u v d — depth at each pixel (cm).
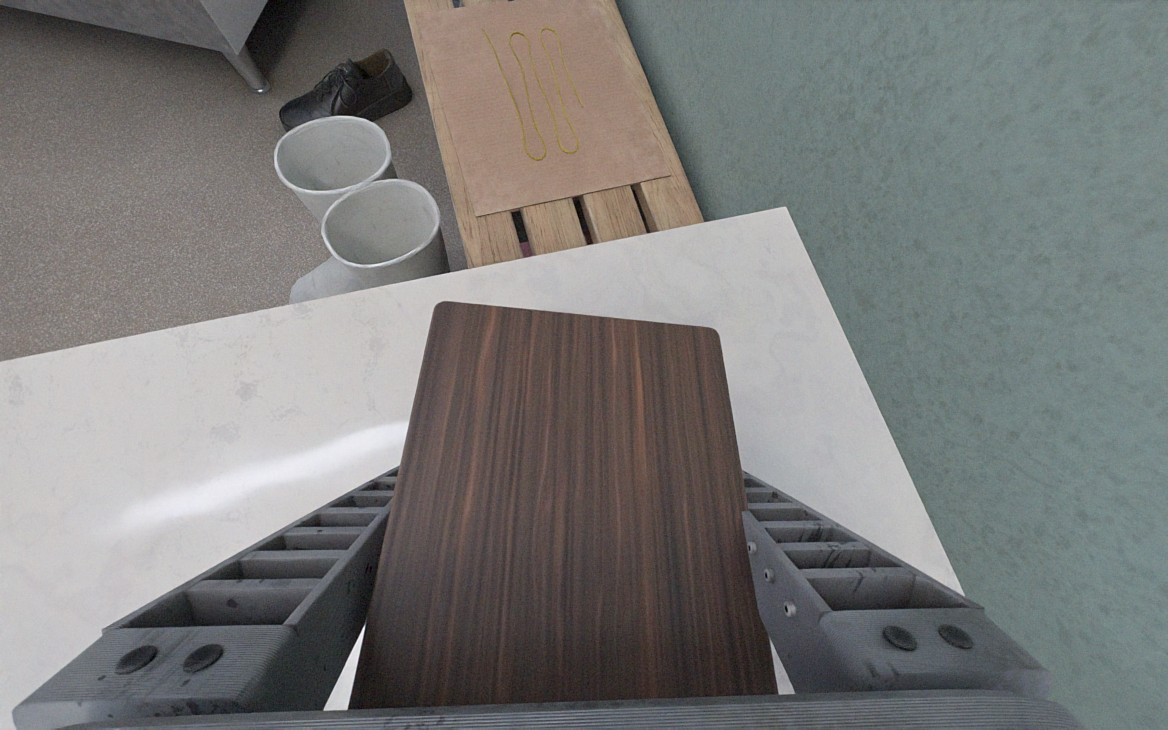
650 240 25.8
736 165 49.7
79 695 6.0
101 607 18.0
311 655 7.6
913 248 31.8
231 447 20.2
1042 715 5.4
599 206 56.0
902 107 30.0
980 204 26.9
